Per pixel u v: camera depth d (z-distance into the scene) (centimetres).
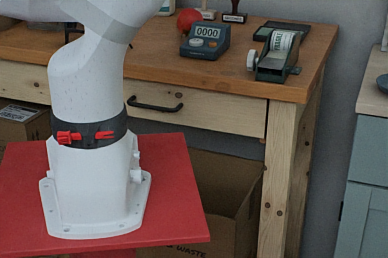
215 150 172.4
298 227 164.8
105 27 76.5
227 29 120.5
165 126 174.4
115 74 83.0
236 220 135.2
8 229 84.6
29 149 105.8
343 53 144.7
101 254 96.4
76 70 79.8
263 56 109.5
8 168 99.8
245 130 116.6
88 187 82.5
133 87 120.8
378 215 120.8
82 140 83.3
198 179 169.2
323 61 121.4
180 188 94.7
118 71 83.5
